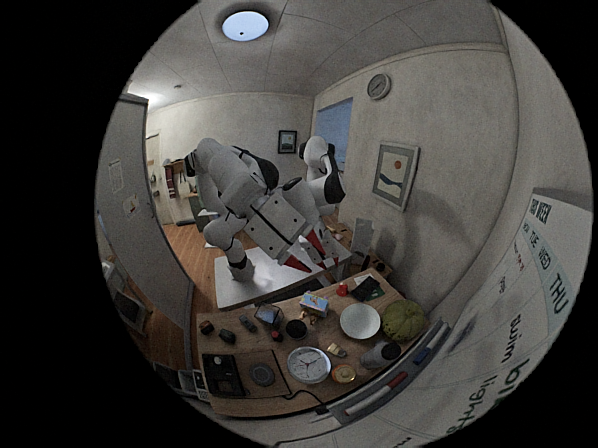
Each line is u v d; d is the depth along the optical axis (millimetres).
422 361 137
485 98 378
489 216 531
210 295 897
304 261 855
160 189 1171
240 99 1605
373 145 1283
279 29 415
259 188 236
